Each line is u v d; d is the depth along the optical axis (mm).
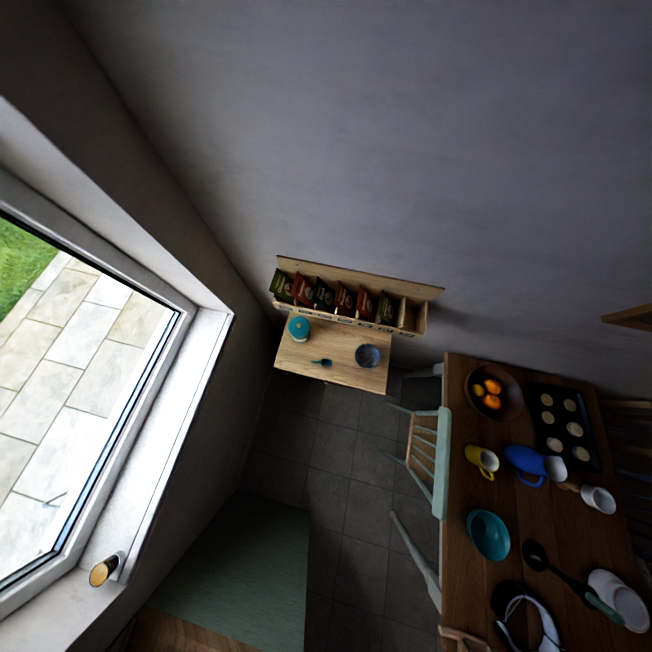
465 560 810
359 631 1254
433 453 1202
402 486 1509
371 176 361
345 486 1511
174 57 277
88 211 411
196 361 833
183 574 824
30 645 448
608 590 730
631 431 1626
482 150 291
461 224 405
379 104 272
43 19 248
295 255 636
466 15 199
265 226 546
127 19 255
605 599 731
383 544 1395
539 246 410
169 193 463
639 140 247
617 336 630
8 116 253
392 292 684
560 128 254
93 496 636
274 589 856
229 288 808
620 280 439
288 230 539
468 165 312
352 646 1232
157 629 648
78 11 258
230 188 457
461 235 429
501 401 992
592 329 627
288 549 1079
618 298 487
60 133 282
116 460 676
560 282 484
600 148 261
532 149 278
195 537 997
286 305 715
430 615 1276
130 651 632
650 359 709
